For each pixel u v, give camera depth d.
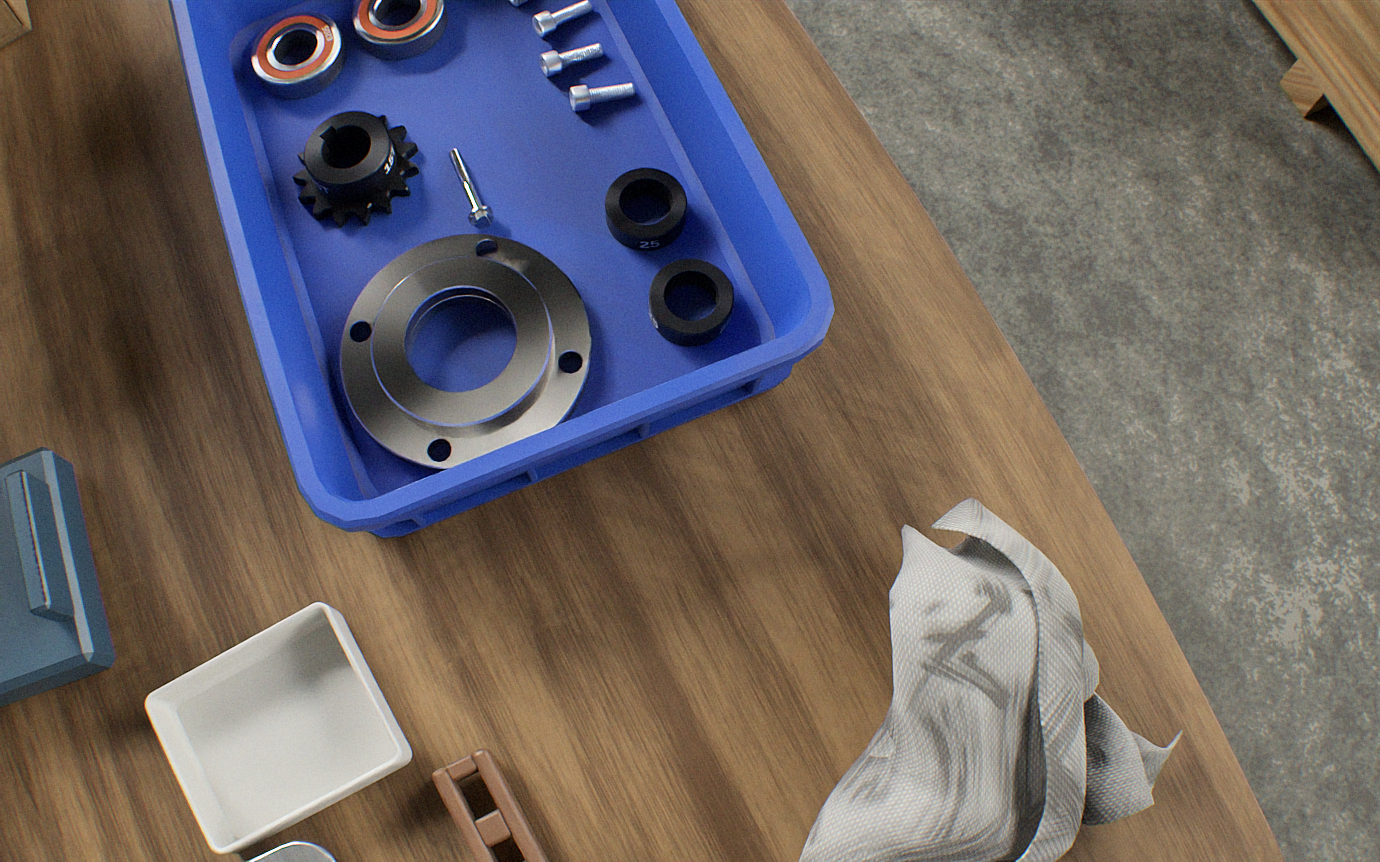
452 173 0.572
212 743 0.486
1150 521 1.391
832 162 0.592
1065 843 0.424
